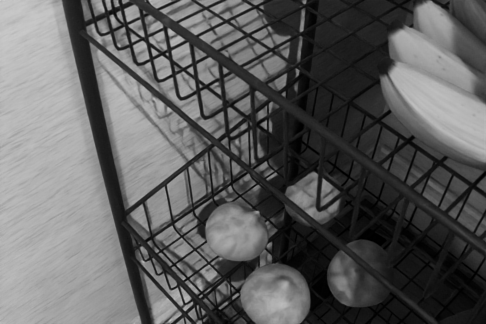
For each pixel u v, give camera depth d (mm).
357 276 562
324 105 890
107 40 524
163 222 766
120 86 570
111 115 584
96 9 495
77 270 694
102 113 487
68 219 629
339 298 585
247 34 416
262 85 276
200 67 637
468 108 298
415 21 350
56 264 658
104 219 674
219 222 609
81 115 555
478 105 298
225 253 609
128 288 800
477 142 302
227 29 631
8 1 431
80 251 676
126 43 542
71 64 511
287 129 282
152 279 622
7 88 477
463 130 301
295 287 555
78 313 749
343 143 251
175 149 692
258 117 779
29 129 519
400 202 1130
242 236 603
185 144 700
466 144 303
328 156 336
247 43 670
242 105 737
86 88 459
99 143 506
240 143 785
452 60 316
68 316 736
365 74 392
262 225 620
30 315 678
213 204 829
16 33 452
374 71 945
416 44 320
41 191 575
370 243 588
